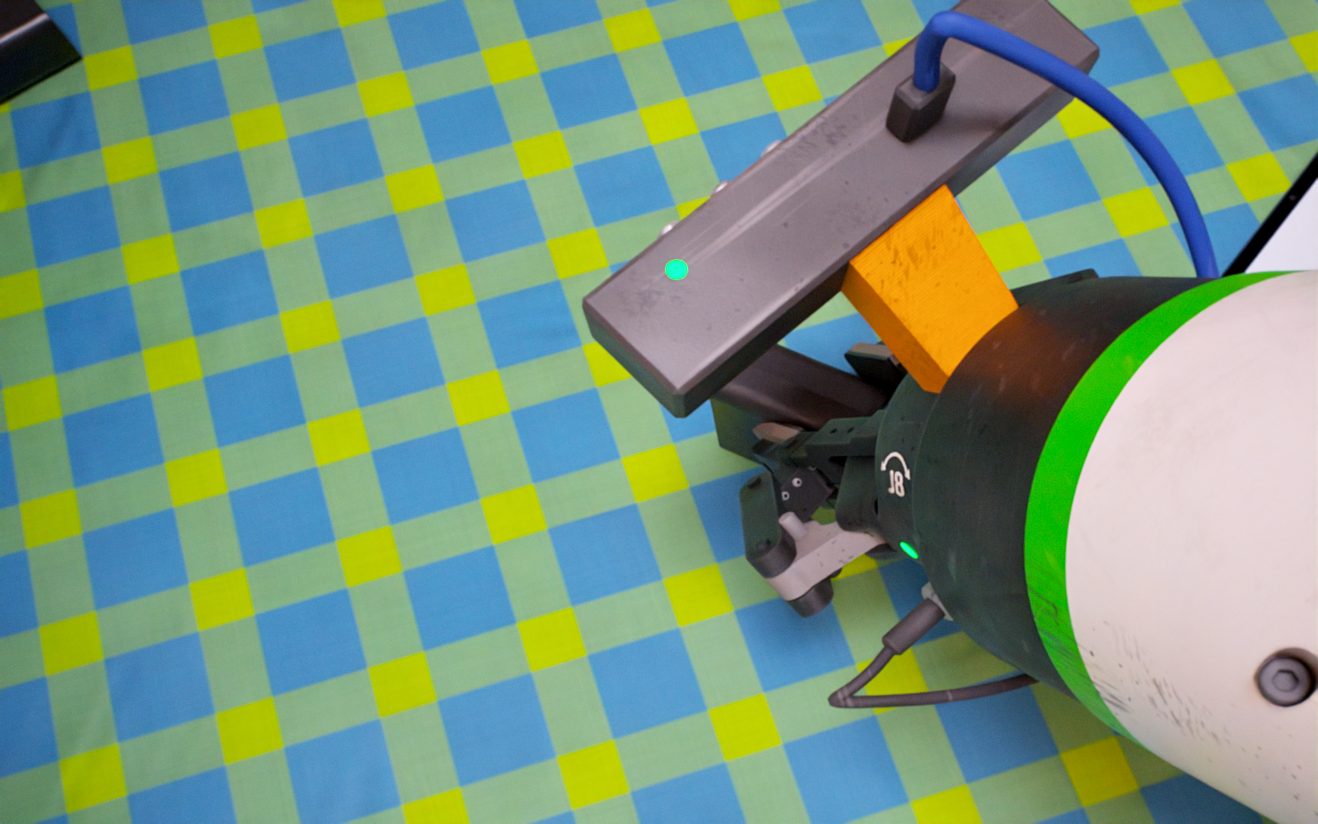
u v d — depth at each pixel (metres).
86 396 0.529
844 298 0.539
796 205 0.288
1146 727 0.233
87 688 0.484
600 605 0.492
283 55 0.590
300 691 0.482
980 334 0.307
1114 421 0.231
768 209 0.288
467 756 0.472
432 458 0.516
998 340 0.288
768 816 0.462
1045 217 0.551
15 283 0.549
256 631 0.491
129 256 0.553
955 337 0.305
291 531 0.505
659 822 0.462
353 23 0.597
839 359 0.528
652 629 0.488
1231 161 0.560
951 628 0.486
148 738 0.477
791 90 0.578
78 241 0.556
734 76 0.582
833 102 0.294
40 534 0.507
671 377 0.280
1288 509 0.188
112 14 0.601
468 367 0.530
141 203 0.562
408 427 0.521
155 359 0.534
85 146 0.574
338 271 0.548
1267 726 0.193
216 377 0.531
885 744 0.471
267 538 0.504
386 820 0.464
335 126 0.576
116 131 0.577
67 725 0.479
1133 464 0.222
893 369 0.443
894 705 0.312
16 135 0.577
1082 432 0.238
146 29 0.597
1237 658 0.195
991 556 0.265
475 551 0.501
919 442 0.322
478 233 0.554
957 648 0.483
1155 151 0.291
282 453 0.518
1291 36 0.584
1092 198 0.555
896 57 0.296
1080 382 0.247
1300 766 0.190
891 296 0.296
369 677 0.483
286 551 0.502
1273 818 0.218
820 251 0.287
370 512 0.508
